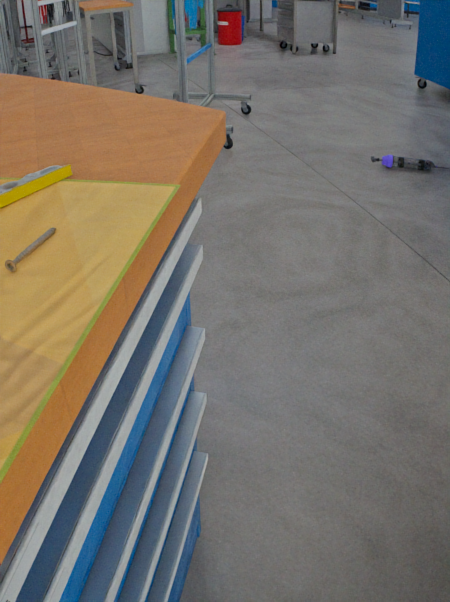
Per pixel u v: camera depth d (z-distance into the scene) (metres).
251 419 1.288
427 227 2.068
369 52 5.807
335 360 1.447
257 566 0.964
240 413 1.306
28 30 9.699
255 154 2.787
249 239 2.022
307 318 1.608
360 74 4.617
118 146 0.446
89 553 0.389
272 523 1.045
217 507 1.086
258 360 1.464
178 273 0.527
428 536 0.977
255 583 0.933
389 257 1.882
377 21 9.497
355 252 1.918
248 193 2.370
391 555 0.953
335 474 1.136
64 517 0.306
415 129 3.181
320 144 2.909
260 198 2.323
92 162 0.417
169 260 0.440
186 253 0.558
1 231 0.324
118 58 5.521
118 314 0.286
